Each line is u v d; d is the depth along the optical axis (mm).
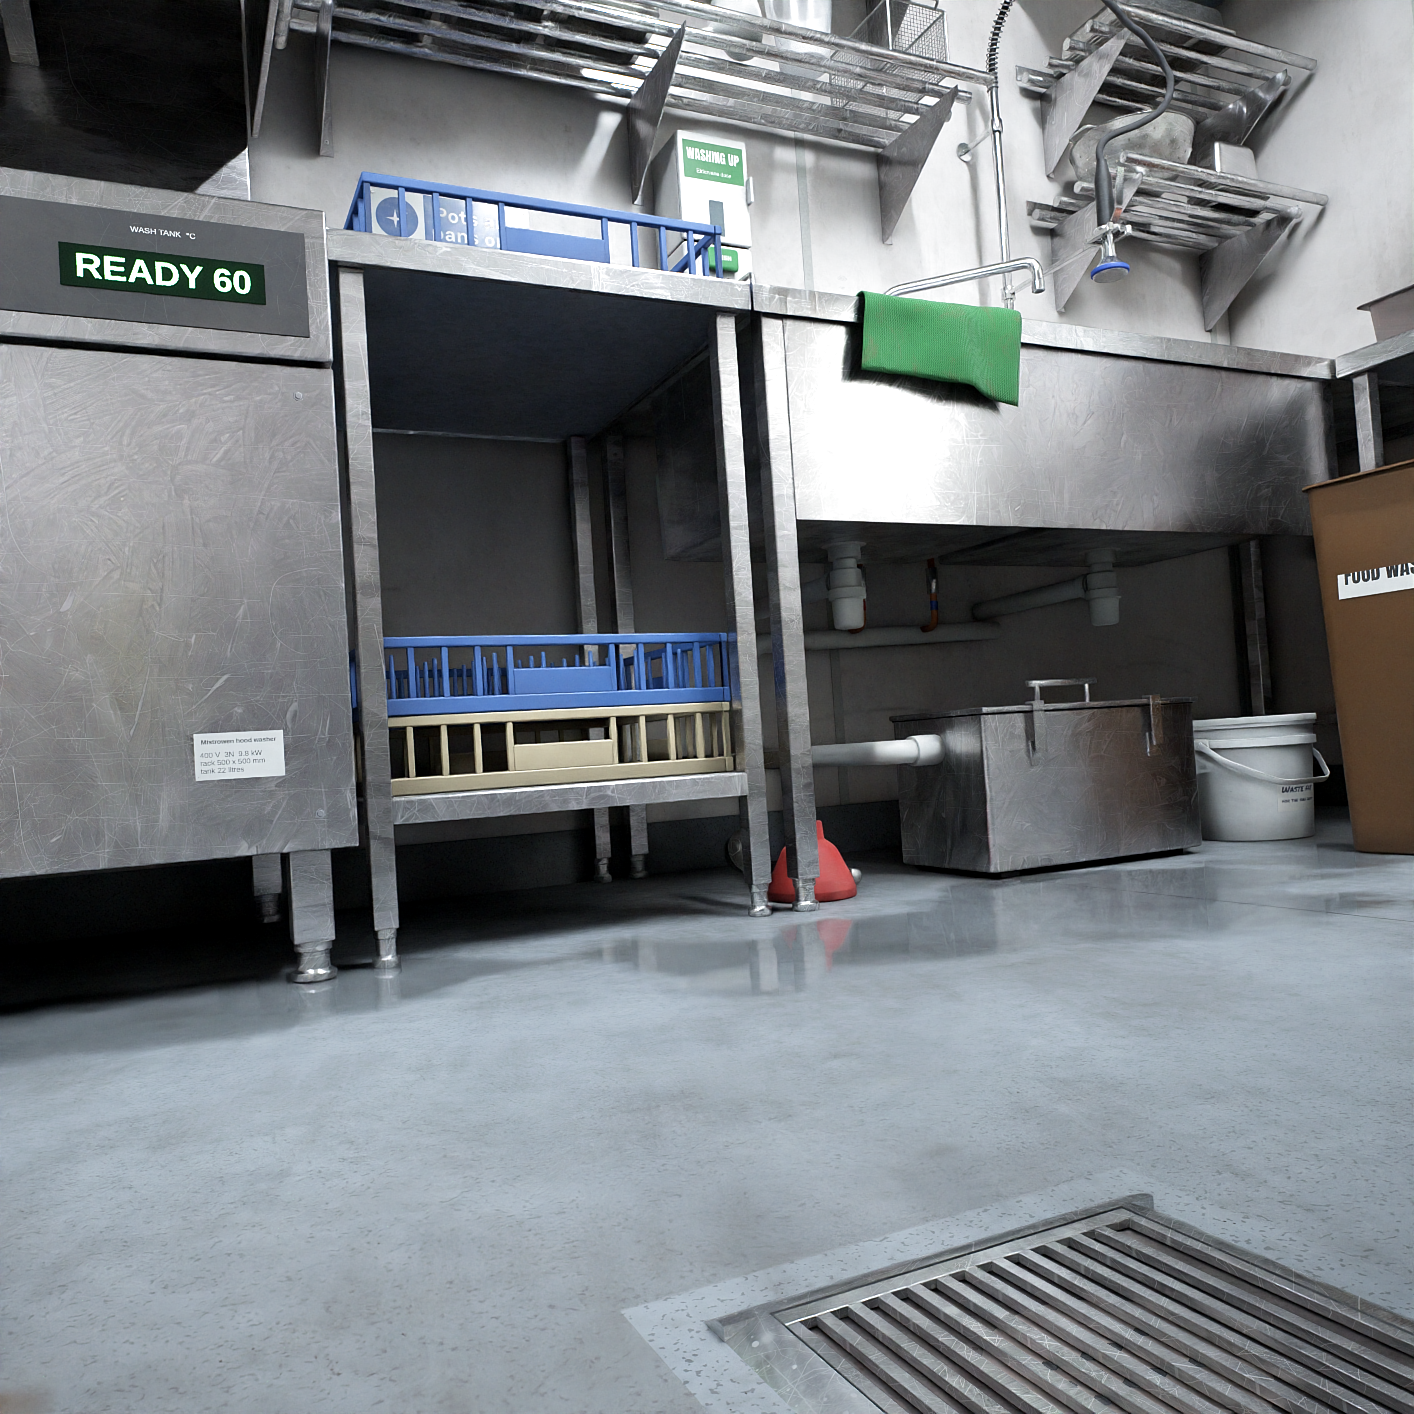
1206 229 2862
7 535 1172
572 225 2257
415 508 2094
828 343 1672
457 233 2156
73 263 1203
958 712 1858
